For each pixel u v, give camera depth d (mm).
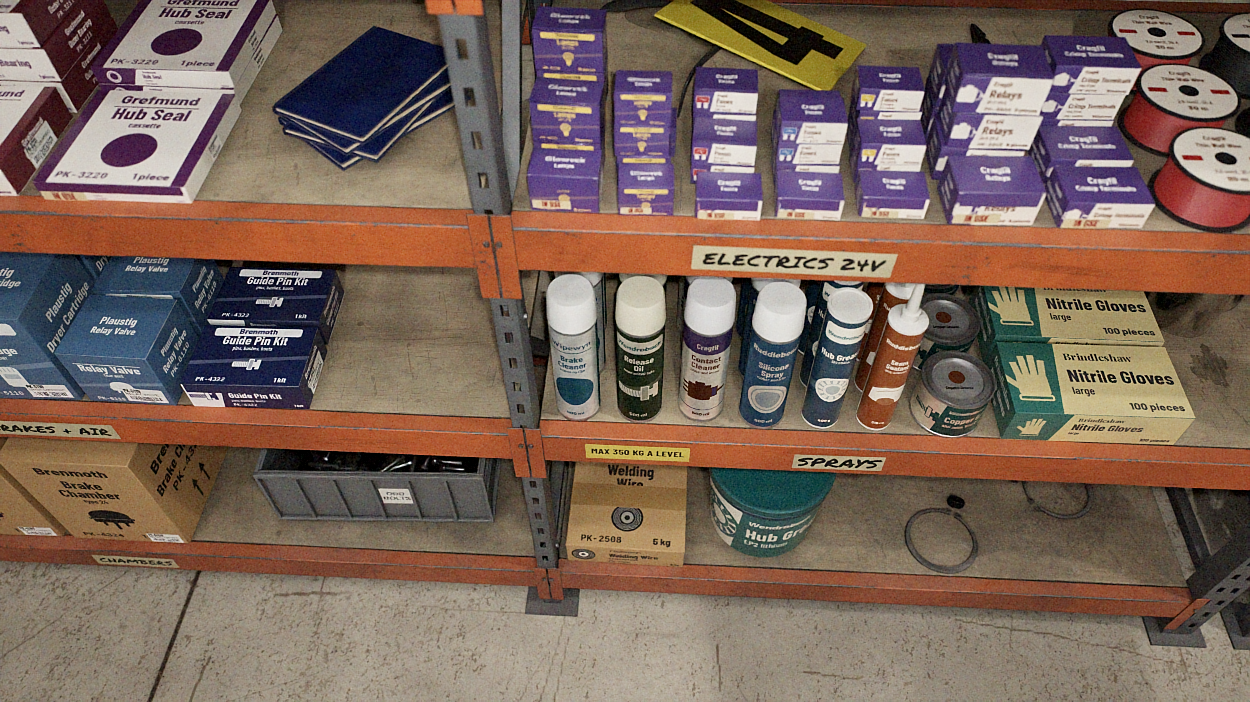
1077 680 1630
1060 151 989
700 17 1127
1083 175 963
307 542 1661
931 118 1036
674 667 1650
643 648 1673
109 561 1683
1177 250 941
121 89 1105
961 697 1613
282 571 1678
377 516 1671
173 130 1040
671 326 1407
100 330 1263
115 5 1261
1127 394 1237
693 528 1674
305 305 1365
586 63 968
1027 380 1253
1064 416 1222
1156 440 1255
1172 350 1370
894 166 991
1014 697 1612
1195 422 1286
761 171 1025
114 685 1636
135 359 1230
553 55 964
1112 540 1653
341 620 1711
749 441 1270
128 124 1048
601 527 1607
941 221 971
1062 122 1029
